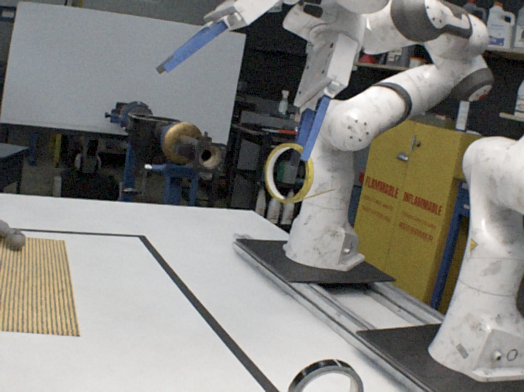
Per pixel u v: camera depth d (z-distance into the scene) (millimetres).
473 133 3212
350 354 1027
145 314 1052
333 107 1314
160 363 880
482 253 888
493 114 3165
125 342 926
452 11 988
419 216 3041
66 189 4487
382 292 1320
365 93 1325
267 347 1006
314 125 856
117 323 990
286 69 5458
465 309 908
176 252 1450
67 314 976
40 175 5357
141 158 2897
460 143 2804
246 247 1442
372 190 3429
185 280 1268
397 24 928
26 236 1344
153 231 1596
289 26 938
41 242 1318
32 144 5917
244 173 4656
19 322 901
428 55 3698
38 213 1554
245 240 1495
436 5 914
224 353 955
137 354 894
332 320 1136
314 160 1383
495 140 924
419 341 1011
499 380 875
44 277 1116
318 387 887
